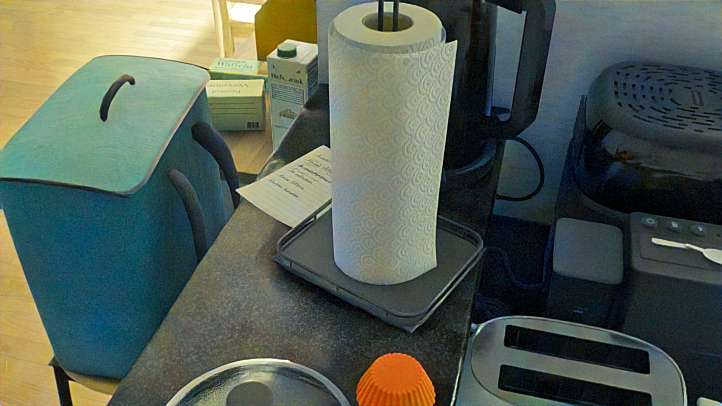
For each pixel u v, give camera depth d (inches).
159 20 156.77
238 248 30.64
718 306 28.29
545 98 39.84
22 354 81.10
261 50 61.50
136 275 35.61
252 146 51.50
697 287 28.01
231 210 51.63
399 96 23.30
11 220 34.38
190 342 26.39
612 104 32.13
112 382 41.37
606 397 26.94
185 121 38.86
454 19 29.70
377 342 26.52
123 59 41.87
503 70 39.50
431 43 23.02
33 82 133.35
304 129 38.46
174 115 37.16
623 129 31.04
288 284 28.92
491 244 43.17
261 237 31.25
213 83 52.97
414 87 23.27
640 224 30.72
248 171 48.99
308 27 58.98
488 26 30.85
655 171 30.85
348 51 22.95
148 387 24.72
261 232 31.52
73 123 35.42
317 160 36.08
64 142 34.19
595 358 28.82
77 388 77.44
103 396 76.67
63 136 34.53
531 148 38.28
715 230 30.45
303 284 28.93
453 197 33.75
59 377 44.53
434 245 28.81
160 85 39.21
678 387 26.38
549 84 39.29
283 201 33.30
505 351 27.71
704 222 31.63
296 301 28.16
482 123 33.03
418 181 25.93
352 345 26.39
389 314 27.15
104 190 32.23
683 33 35.80
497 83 40.05
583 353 28.64
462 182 34.17
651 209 31.96
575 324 28.84
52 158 33.32
